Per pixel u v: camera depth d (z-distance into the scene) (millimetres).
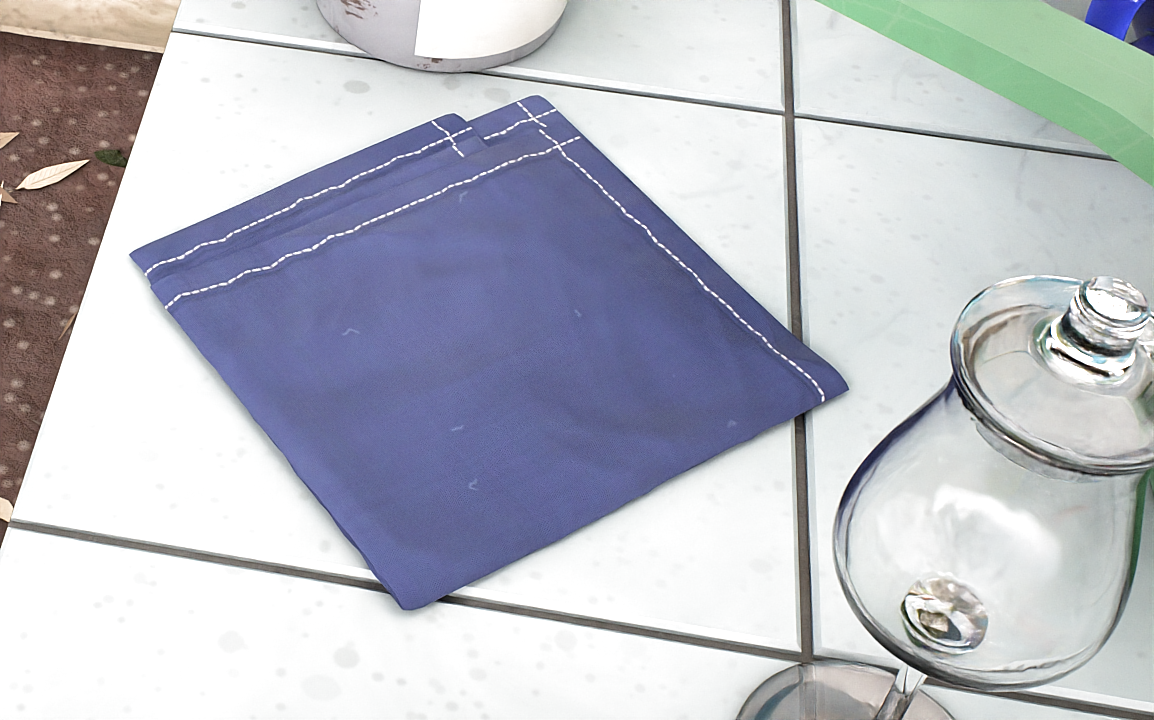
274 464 484
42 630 448
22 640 446
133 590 457
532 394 496
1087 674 445
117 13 1212
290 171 561
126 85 1206
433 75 593
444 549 459
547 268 528
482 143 566
